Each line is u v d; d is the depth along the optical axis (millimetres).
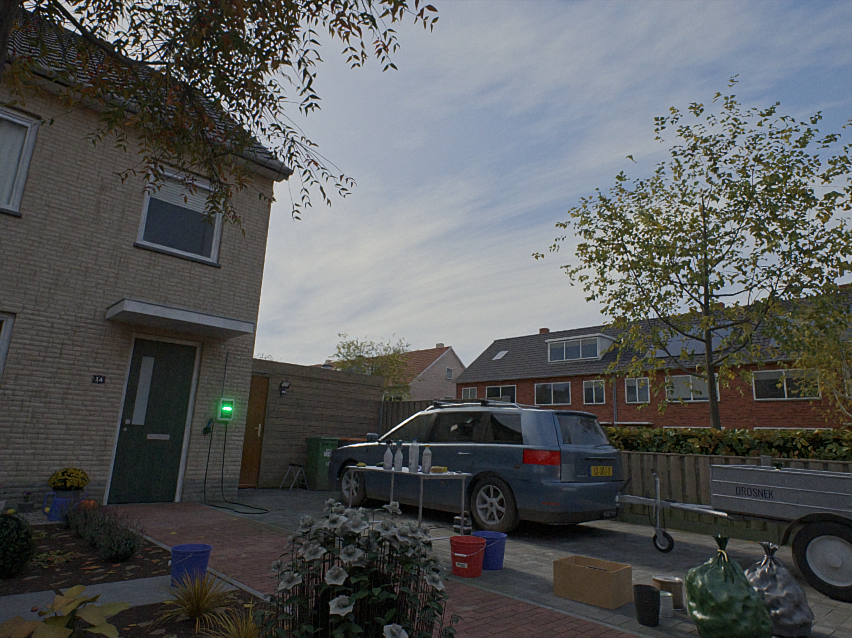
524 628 2947
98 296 7135
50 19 2024
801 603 3032
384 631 1329
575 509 5629
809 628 2997
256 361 10123
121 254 7401
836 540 3916
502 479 6026
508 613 3199
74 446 6721
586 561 3844
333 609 1321
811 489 4174
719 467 4674
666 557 5118
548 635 2855
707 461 6898
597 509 5870
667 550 5320
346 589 1505
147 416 7451
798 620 2952
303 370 10793
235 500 8020
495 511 5999
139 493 7249
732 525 6587
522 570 4323
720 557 3000
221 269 8366
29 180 6778
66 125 7153
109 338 7159
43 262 6764
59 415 6657
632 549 5457
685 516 6996
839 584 3834
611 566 3720
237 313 8447
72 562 3954
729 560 2956
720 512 4836
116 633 2200
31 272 6661
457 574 4047
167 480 7516
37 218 6784
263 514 6745
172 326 7449
